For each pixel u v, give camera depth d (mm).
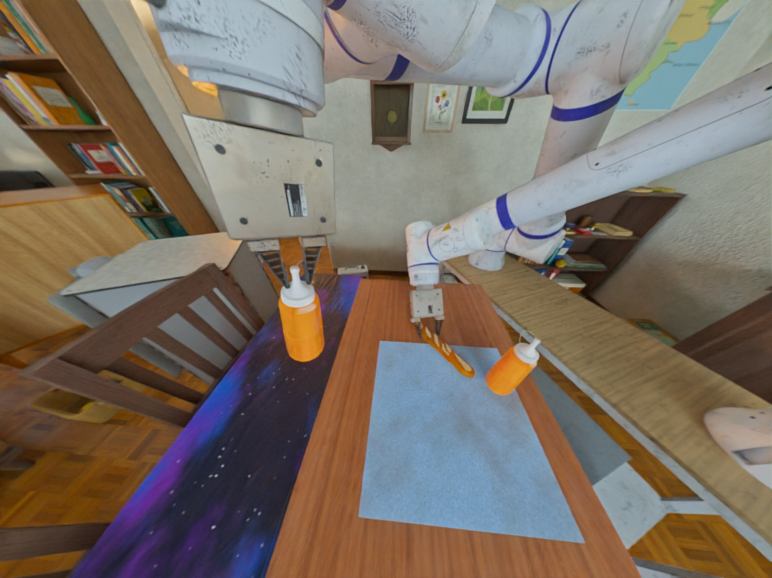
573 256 1680
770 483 374
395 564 272
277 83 110
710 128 256
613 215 1563
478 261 1038
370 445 376
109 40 1156
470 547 283
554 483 335
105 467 887
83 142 1491
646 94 1140
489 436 388
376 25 149
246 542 285
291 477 341
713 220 1123
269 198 161
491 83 402
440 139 1351
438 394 453
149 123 1384
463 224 423
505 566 271
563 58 387
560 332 686
